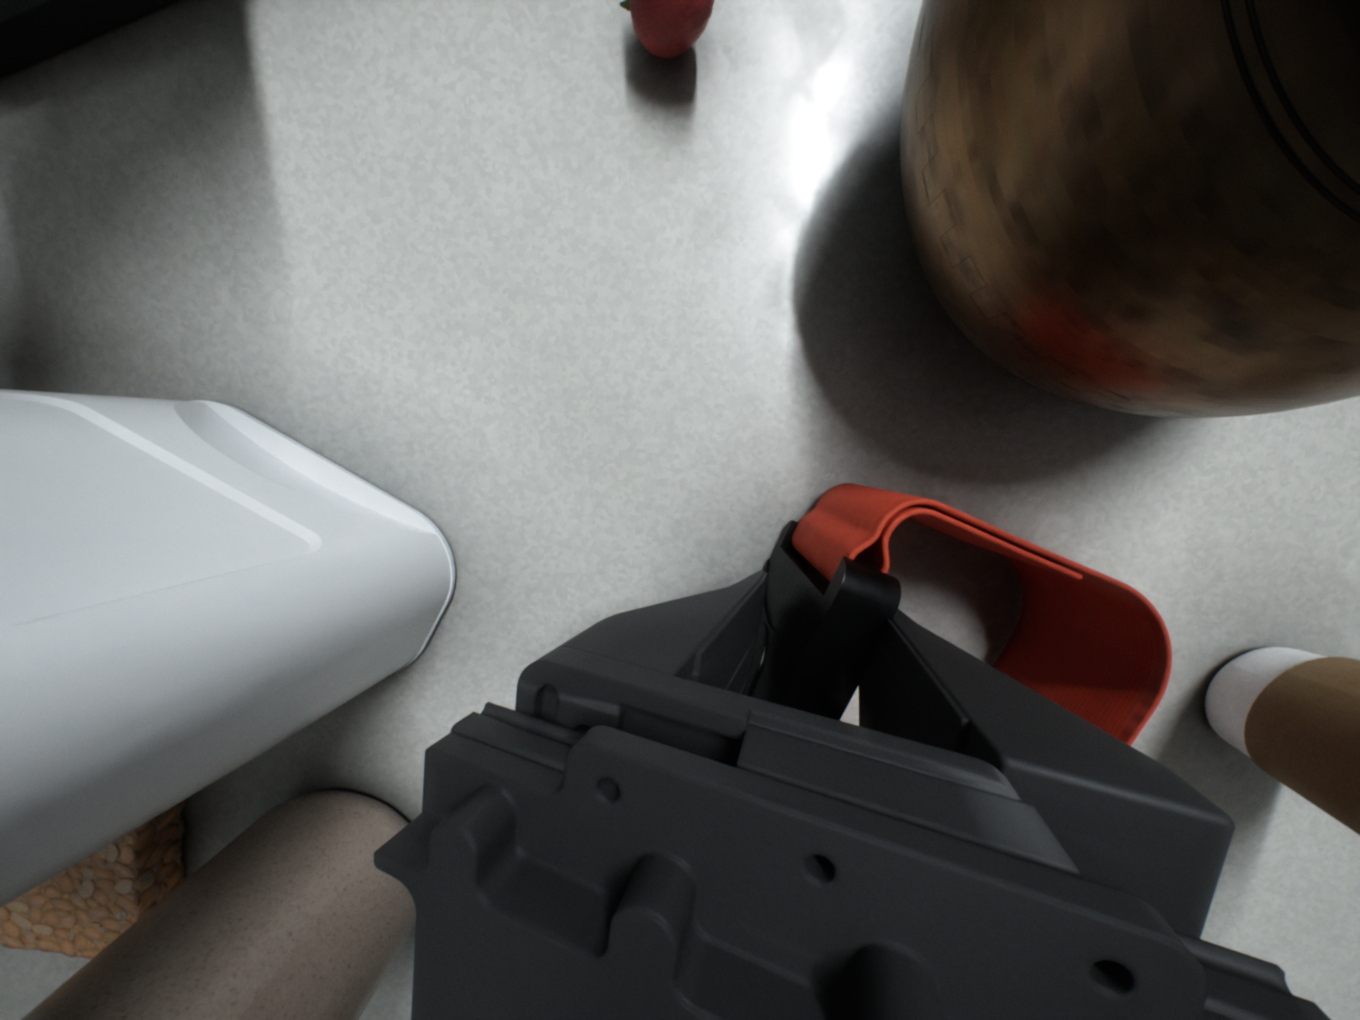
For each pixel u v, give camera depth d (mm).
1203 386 84
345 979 136
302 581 105
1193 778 173
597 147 136
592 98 134
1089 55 65
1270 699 144
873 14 129
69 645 68
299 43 133
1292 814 175
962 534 119
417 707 173
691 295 144
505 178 138
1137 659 118
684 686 53
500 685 171
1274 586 158
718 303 144
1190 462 150
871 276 142
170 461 113
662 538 159
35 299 148
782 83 132
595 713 54
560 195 139
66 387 153
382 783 180
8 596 68
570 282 144
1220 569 157
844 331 145
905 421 150
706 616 80
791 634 110
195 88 135
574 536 159
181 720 79
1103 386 93
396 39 132
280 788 181
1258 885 181
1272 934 186
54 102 137
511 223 141
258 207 141
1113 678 124
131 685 72
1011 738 50
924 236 100
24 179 141
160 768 80
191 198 141
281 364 150
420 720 174
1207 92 60
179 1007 109
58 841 70
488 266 143
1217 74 59
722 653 79
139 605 77
